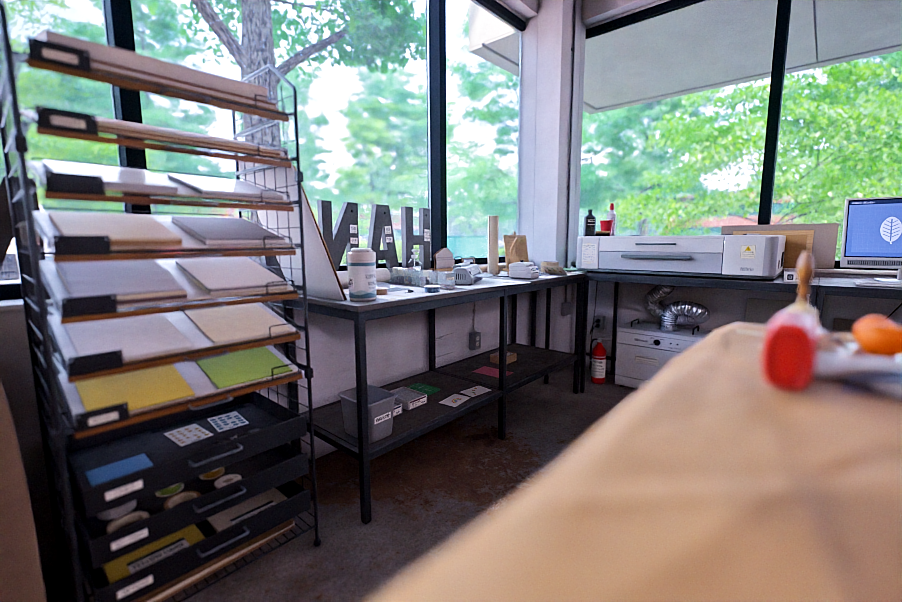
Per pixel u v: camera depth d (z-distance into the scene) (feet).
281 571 4.571
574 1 10.595
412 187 115.087
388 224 7.767
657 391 1.730
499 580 0.757
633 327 10.031
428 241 8.589
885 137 22.216
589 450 1.264
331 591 4.309
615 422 1.484
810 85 22.888
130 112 4.873
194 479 4.593
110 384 3.766
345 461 6.839
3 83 3.511
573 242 11.755
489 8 9.926
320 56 19.643
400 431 5.865
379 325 7.681
